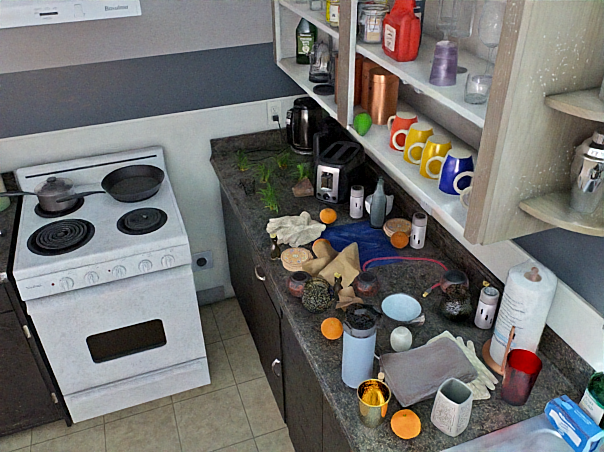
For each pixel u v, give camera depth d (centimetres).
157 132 242.2
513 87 102.2
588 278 130.2
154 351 224.3
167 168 253.0
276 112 256.9
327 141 238.9
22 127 221.2
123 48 218.9
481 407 134.7
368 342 129.2
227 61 236.5
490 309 152.9
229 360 267.9
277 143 264.0
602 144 106.4
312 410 169.6
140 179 234.8
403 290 172.5
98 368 218.6
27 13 168.0
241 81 243.4
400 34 143.2
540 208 116.4
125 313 209.0
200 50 230.0
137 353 222.0
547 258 142.3
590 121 114.2
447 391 131.7
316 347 152.7
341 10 164.5
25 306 202.6
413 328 158.2
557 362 143.8
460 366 137.4
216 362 267.0
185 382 240.1
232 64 237.9
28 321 202.3
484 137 111.4
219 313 296.5
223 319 292.4
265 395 249.7
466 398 128.9
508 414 132.9
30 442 231.3
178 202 264.4
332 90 204.5
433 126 175.3
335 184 209.6
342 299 164.3
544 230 141.2
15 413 219.5
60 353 208.2
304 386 173.5
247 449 226.6
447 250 185.4
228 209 255.9
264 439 230.4
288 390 200.6
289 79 251.0
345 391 139.7
